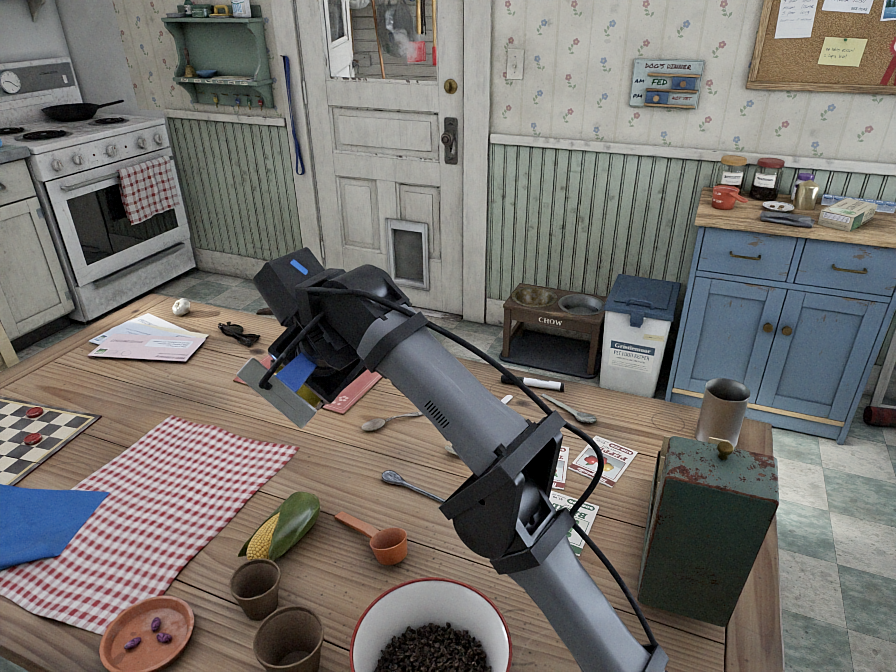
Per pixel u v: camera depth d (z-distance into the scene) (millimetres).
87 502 1038
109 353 1450
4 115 3114
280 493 1056
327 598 873
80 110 3204
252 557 892
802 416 2312
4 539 968
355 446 1163
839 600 1725
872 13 2028
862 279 2021
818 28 2100
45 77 3264
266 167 3261
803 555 1862
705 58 2274
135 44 3239
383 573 909
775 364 2262
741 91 2277
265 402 1288
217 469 1106
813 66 2153
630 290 2516
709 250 2168
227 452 1148
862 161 2221
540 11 2418
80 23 3319
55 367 1416
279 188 3289
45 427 1215
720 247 2149
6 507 1030
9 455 1143
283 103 3054
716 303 2253
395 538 944
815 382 2243
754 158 2339
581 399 1287
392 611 791
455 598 801
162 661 773
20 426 1219
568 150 2610
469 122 2711
